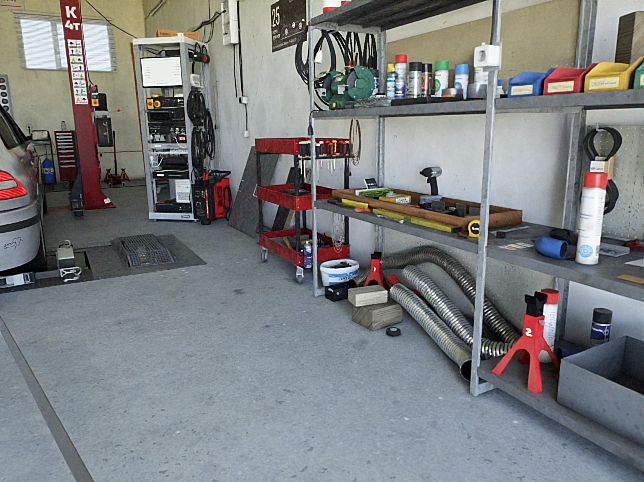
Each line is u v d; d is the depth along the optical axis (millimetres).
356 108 2573
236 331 2648
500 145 2469
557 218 2234
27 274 3481
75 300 3162
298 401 1966
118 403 1969
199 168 5624
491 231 2100
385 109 2284
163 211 5864
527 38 2167
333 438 1730
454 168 2771
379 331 2623
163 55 5879
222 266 3891
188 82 5396
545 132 2236
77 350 2446
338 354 2365
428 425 1797
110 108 10061
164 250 4139
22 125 9400
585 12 1897
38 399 1521
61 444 1338
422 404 1933
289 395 2010
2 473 1576
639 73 1318
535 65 2148
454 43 2550
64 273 3745
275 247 3714
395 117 3187
